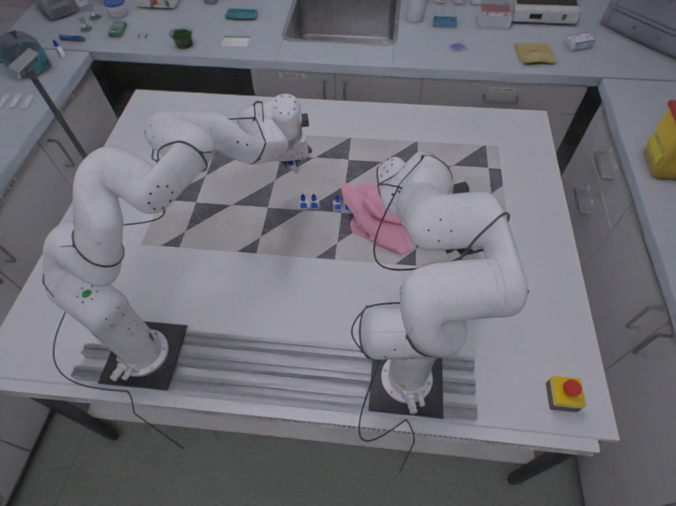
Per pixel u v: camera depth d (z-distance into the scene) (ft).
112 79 9.114
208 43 6.150
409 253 4.620
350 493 5.738
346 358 3.975
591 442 3.602
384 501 5.682
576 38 5.856
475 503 5.652
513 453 5.265
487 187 5.097
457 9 6.504
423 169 2.711
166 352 3.919
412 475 5.839
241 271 4.543
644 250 4.547
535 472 5.021
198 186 5.191
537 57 5.702
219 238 4.773
